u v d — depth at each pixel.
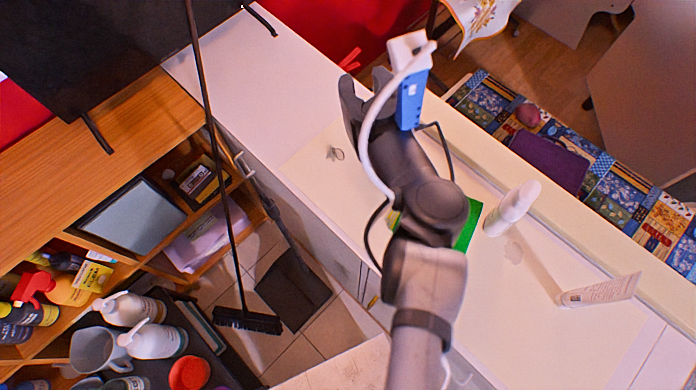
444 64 1.932
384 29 1.755
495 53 1.960
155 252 1.080
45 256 0.914
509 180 0.775
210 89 0.897
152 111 0.872
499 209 0.657
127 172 0.809
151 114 0.869
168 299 1.177
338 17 1.436
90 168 0.813
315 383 0.665
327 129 0.847
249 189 1.247
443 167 0.807
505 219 0.649
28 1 0.610
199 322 1.278
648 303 0.698
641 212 1.125
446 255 0.333
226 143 0.989
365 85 1.880
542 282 0.709
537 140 1.160
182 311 1.260
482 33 1.460
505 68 1.920
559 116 1.801
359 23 1.569
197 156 1.200
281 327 1.399
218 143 0.972
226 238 1.415
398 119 0.441
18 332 0.944
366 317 1.438
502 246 0.737
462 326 0.678
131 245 0.988
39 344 0.979
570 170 1.118
